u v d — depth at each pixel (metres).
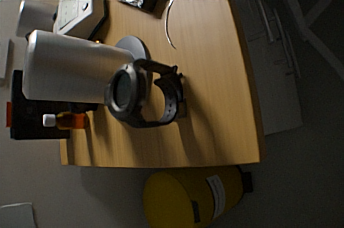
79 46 0.230
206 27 0.214
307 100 0.721
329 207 0.622
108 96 0.199
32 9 0.453
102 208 0.696
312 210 0.673
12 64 0.541
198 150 0.219
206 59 0.214
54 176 0.594
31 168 0.543
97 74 0.246
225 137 0.196
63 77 0.215
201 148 0.216
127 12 0.332
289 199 0.753
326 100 0.663
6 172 0.479
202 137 0.216
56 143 0.622
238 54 0.187
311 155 0.701
